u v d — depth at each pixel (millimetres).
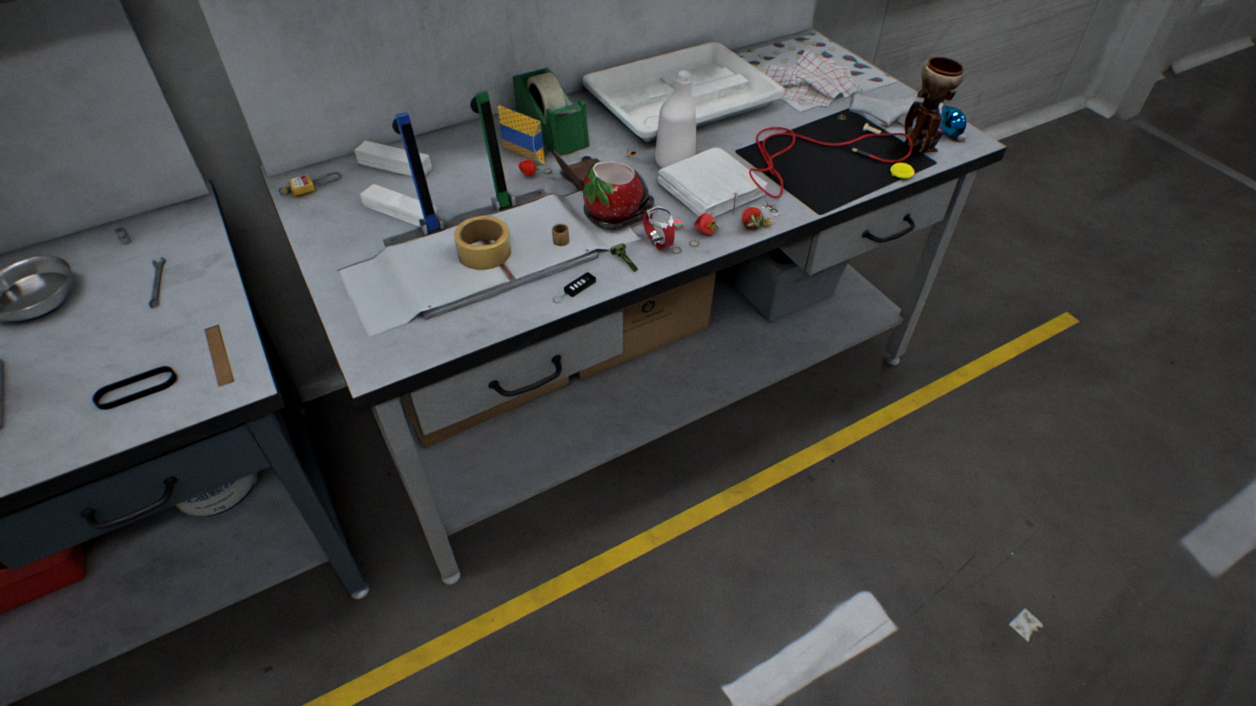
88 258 1410
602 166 1481
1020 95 3058
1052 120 3226
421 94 1648
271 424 1262
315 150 1607
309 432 2059
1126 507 1913
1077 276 2527
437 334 1279
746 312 2125
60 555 1441
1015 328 2354
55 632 1480
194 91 1507
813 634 1687
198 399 1178
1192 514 1899
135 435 1129
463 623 1698
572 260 1394
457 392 1344
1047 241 2654
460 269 1375
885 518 1890
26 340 1262
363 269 1391
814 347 2034
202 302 1329
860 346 2296
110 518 1217
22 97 1272
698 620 1708
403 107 1646
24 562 1184
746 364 1991
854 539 1850
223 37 1376
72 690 1582
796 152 1665
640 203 1460
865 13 2316
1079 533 1862
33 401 1172
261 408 1191
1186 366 2249
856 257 2583
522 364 1385
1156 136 3151
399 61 1575
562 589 1756
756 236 1466
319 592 1744
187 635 1669
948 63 1566
